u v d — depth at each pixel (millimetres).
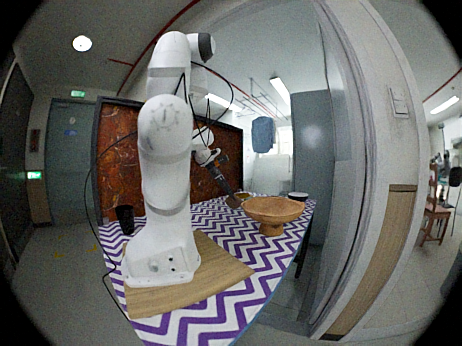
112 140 510
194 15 791
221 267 313
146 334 98
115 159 529
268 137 2447
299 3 570
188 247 288
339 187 903
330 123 1289
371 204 316
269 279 272
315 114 1380
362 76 296
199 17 785
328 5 266
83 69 960
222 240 474
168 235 267
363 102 333
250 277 285
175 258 262
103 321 291
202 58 378
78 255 777
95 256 904
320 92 1311
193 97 499
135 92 1568
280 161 4148
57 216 1056
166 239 263
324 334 307
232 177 1249
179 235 281
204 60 397
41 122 775
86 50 692
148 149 217
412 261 423
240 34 1090
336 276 434
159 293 198
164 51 243
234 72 1874
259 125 2534
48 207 921
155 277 235
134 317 120
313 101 1375
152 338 94
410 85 165
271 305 700
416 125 185
